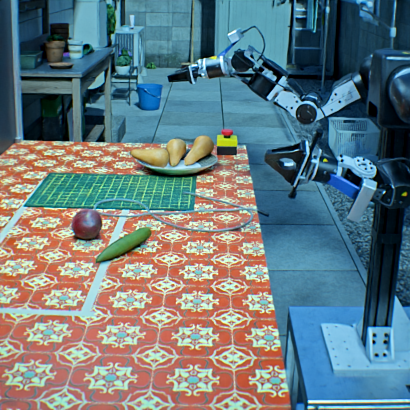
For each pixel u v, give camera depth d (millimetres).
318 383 1529
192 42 9393
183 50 9602
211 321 1185
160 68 9591
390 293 1620
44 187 1877
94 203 1762
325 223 3813
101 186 1901
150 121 6255
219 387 991
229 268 1403
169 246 1508
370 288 1628
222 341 1120
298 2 9416
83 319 1178
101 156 2214
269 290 1308
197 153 2100
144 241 1503
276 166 1324
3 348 1073
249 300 1266
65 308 1214
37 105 4961
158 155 2011
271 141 5634
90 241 1522
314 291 2987
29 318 1173
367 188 1250
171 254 1465
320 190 4390
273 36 8782
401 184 1314
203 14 9488
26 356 1054
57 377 1002
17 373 1007
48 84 3824
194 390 982
